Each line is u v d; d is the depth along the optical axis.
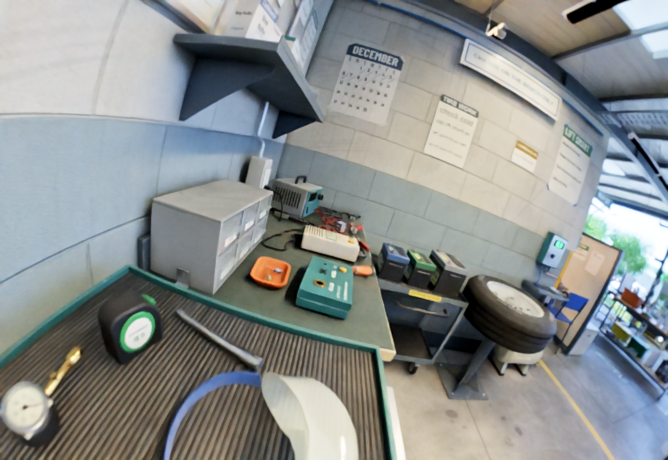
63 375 0.137
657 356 1.791
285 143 1.537
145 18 0.240
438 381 1.595
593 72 2.308
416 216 1.668
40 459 0.058
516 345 1.131
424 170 1.577
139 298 0.231
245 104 0.779
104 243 0.342
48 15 0.089
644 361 2.004
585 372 1.938
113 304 0.201
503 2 2.144
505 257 1.752
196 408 0.204
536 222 1.664
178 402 0.201
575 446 0.967
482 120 1.463
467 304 1.374
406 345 1.641
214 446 0.174
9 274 0.143
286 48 0.374
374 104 1.459
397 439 0.267
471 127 1.476
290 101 0.832
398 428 0.285
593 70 2.280
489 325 1.233
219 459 0.163
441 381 1.600
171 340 0.273
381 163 1.570
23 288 0.168
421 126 1.494
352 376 0.326
